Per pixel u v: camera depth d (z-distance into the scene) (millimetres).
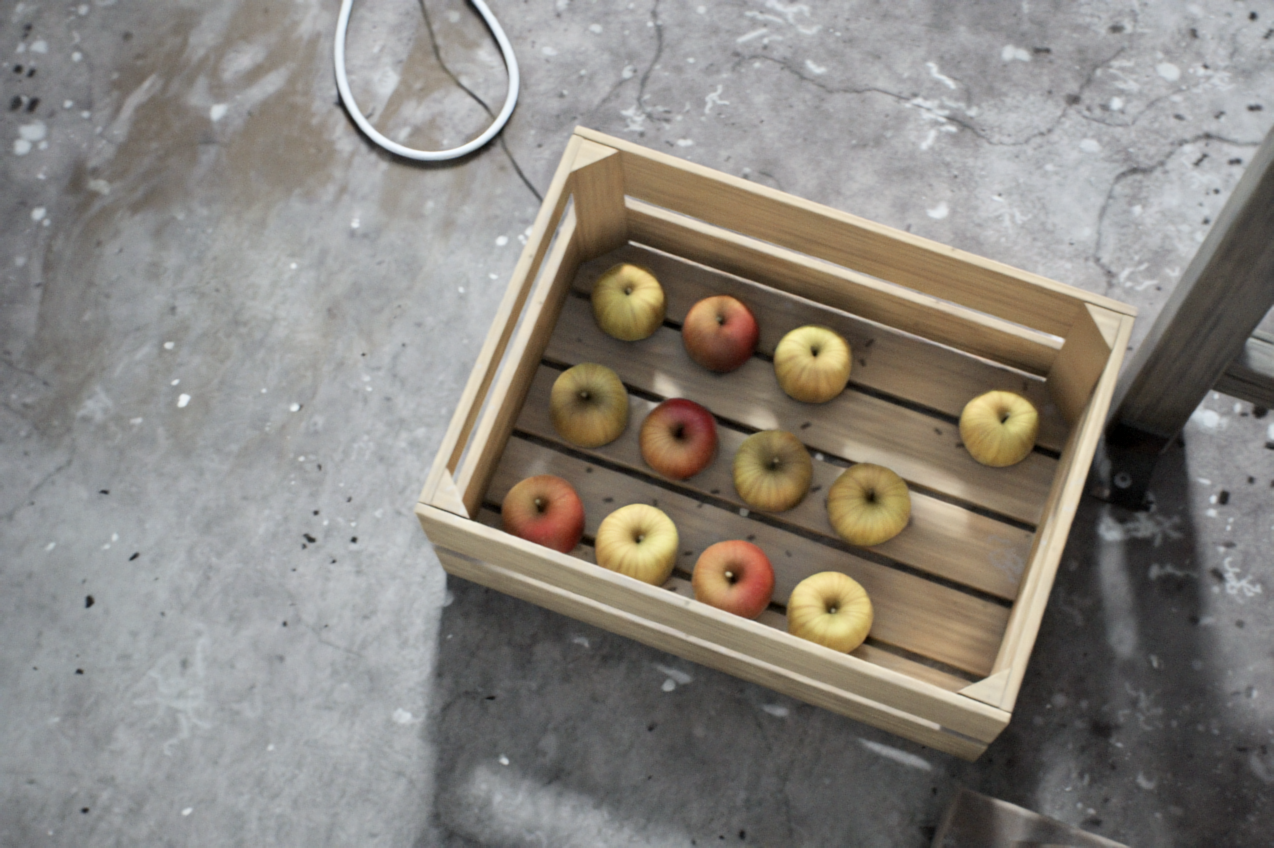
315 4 1511
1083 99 1468
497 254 1440
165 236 1452
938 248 1259
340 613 1359
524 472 1378
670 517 1365
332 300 1432
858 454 1376
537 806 1313
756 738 1323
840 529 1333
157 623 1360
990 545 1353
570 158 1286
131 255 1448
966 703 1166
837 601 1304
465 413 1232
